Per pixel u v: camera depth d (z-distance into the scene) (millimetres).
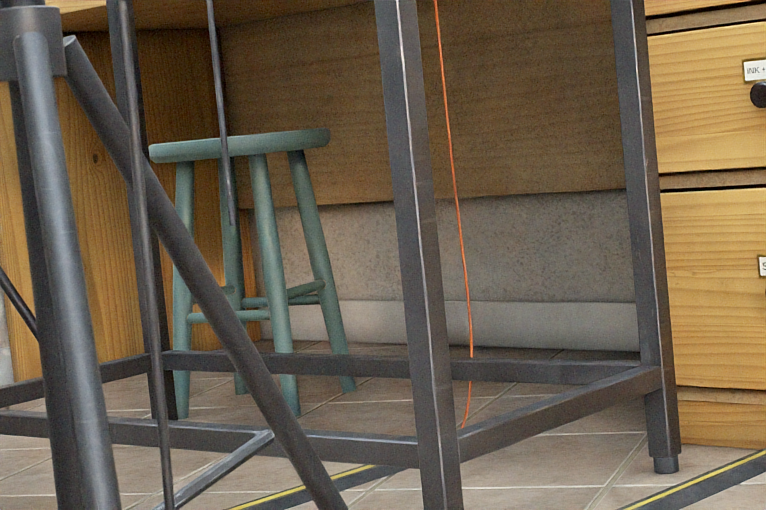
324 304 2743
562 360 2025
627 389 1851
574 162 2890
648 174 1898
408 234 1568
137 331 3347
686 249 2020
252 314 2598
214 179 3506
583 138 2870
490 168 3030
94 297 3269
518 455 2116
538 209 3025
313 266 2735
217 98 1672
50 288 842
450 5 3050
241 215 3561
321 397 2736
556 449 2130
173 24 3303
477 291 3157
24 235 3151
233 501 2011
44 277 928
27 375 3150
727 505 1754
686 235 2017
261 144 2542
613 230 2909
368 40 3212
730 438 2035
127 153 971
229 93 3527
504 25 2964
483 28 3000
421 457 1592
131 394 2979
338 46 3273
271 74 3424
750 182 1964
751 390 1999
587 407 1785
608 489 1888
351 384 2762
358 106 3254
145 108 3373
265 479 2123
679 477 1905
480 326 3146
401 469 2095
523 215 3052
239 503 1997
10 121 3133
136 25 3234
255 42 3447
